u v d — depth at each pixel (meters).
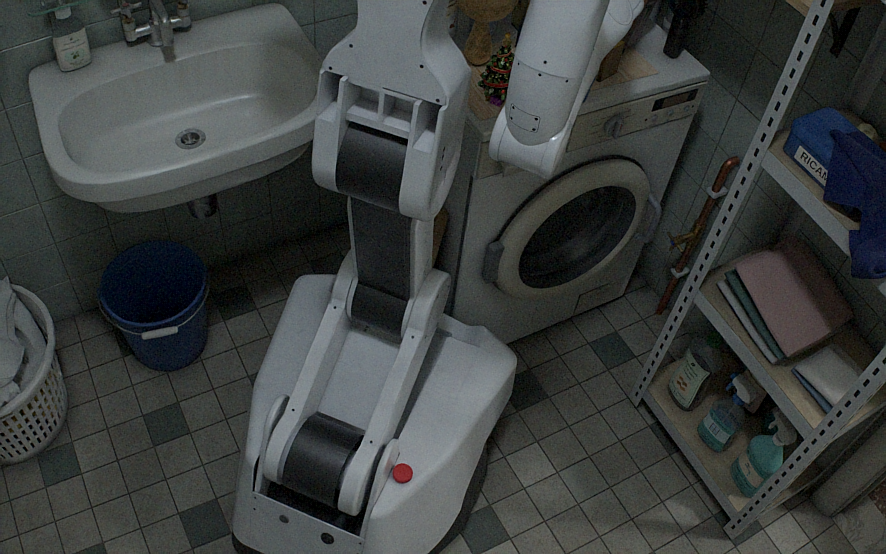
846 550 1.958
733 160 1.924
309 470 1.513
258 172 1.583
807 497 2.051
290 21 1.740
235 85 1.738
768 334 1.655
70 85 1.553
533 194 1.791
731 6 1.771
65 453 1.938
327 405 1.664
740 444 2.026
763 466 1.825
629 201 1.951
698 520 1.991
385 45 1.102
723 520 1.995
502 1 1.495
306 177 2.276
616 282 2.306
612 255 2.079
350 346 1.688
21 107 1.645
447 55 1.140
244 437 1.759
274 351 1.751
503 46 1.507
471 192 1.672
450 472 1.667
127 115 1.650
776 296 1.654
